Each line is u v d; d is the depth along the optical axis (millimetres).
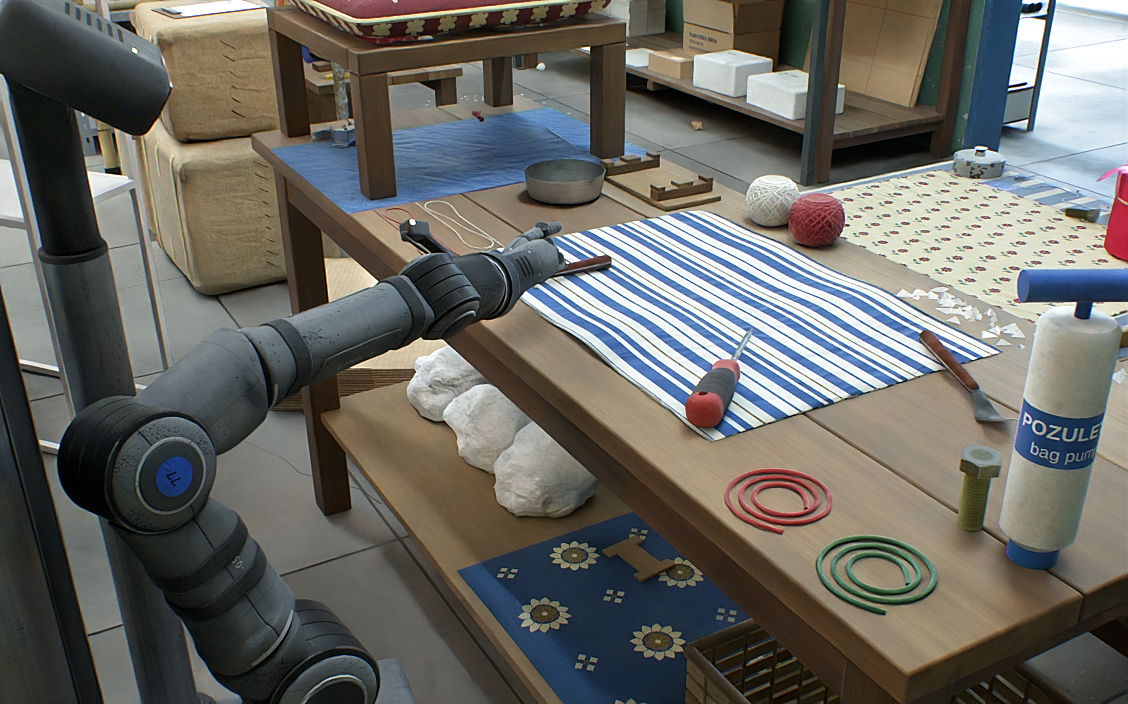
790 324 1211
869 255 1391
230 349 868
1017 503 818
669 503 963
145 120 844
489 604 1597
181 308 3074
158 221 3335
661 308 1250
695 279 1326
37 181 889
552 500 1772
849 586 817
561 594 1607
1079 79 5246
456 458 1950
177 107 2950
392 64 1532
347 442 2002
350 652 966
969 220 2368
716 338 1185
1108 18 6540
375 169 1579
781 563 848
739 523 894
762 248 1404
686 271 1347
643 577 1640
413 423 2059
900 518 898
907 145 4344
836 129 3961
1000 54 4031
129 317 3026
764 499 924
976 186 2564
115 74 825
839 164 4142
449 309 1015
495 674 1799
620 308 1253
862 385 1090
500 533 1754
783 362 1135
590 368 1133
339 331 935
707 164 4162
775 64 4828
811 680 1356
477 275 1075
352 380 2526
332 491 2175
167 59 2896
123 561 1044
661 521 1043
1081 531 879
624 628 1549
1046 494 801
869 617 792
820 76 3763
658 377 1110
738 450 991
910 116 4100
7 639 759
